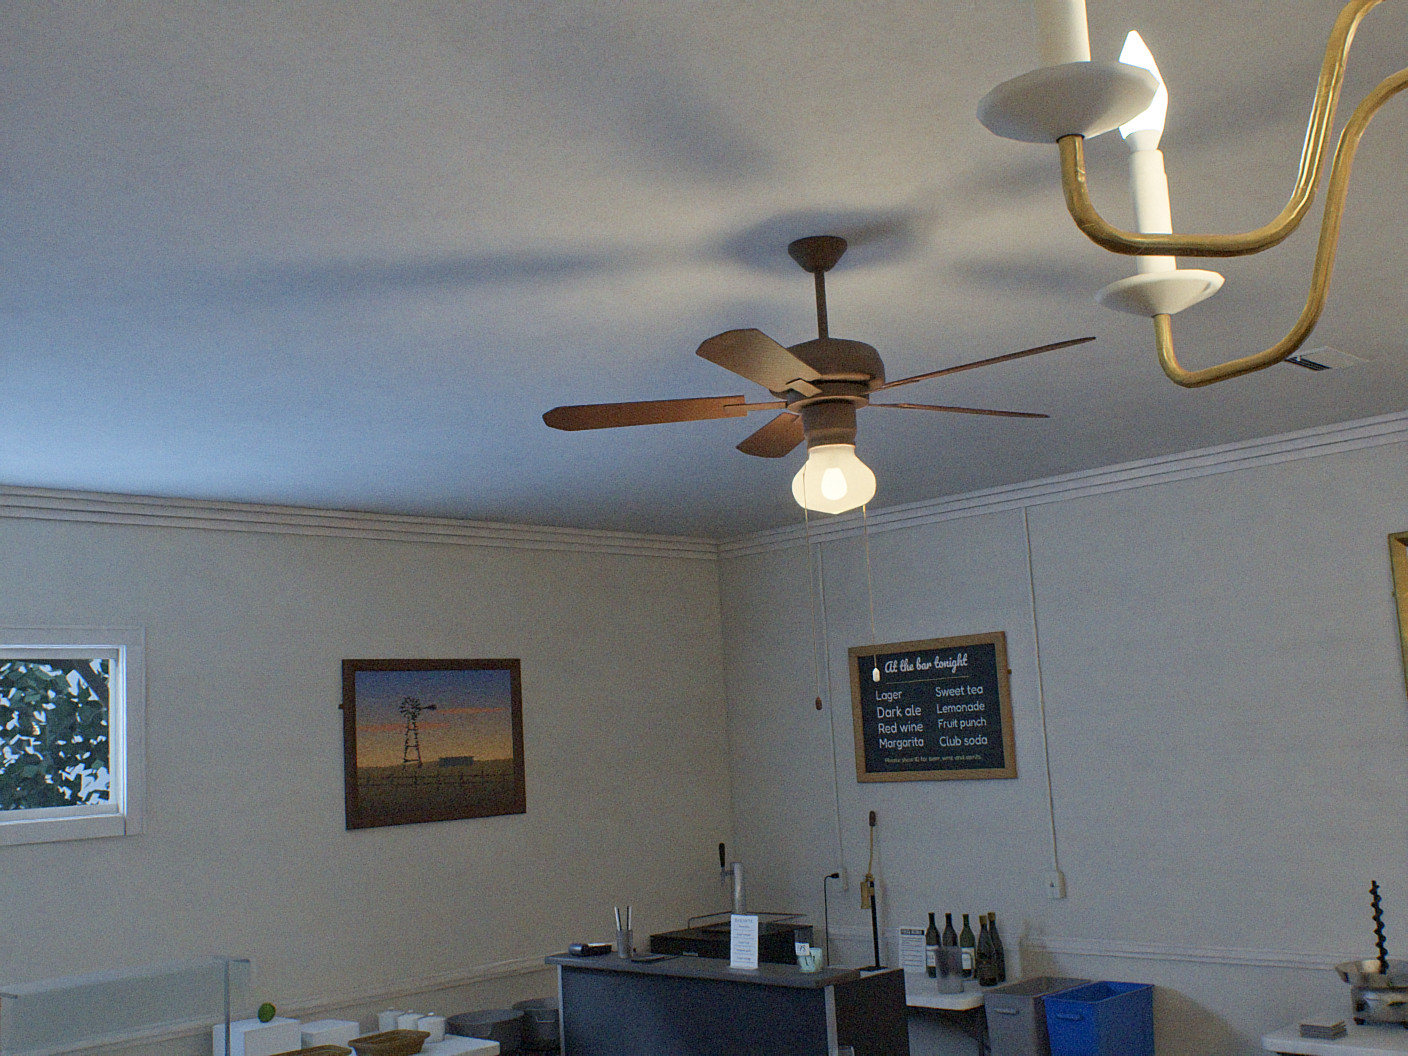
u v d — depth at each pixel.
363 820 6.891
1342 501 6.281
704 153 2.989
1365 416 6.129
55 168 2.877
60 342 4.025
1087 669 7.065
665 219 3.352
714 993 5.791
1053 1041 6.460
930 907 7.607
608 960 6.160
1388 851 6.072
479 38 2.454
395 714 7.103
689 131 2.877
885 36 2.531
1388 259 3.973
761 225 3.428
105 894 6.055
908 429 5.852
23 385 4.441
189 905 6.291
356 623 7.036
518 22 2.408
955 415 5.640
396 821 7.002
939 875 7.580
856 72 2.662
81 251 3.339
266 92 2.606
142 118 2.680
